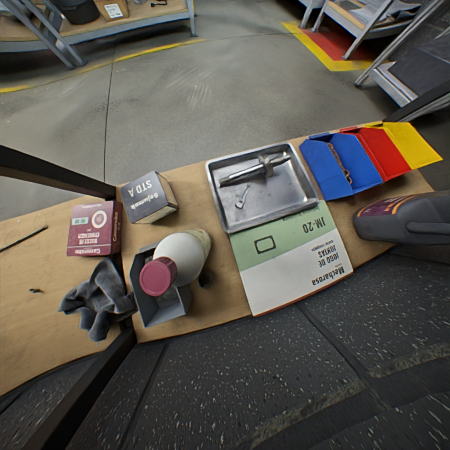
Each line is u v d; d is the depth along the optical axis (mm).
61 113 766
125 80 839
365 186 337
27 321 284
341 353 168
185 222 364
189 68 859
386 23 777
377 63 662
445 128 720
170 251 161
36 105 801
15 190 603
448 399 125
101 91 814
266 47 950
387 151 348
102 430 166
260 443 123
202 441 132
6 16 747
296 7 1252
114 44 1014
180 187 394
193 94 777
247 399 150
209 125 704
